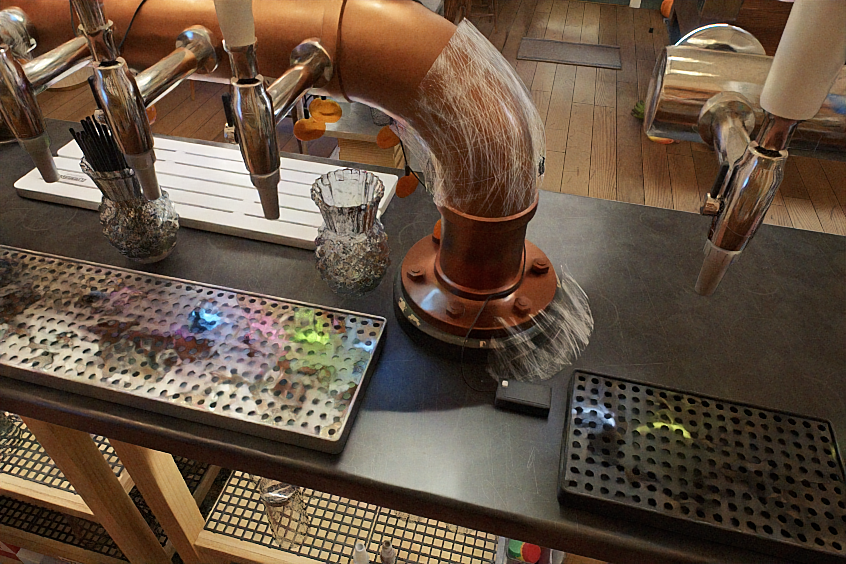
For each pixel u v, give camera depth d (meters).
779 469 0.613
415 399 0.704
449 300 0.753
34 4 0.631
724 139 0.474
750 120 0.503
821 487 0.622
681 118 0.529
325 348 0.726
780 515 0.599
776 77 0.365
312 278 0.860
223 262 0.883
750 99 0.508
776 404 0.707
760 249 0.928
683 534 0.587
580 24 4.868
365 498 0.643
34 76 0.541
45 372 0.686
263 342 0.761
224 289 0.799
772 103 0.372
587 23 4.889
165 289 0.799
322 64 0.576
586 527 0.591
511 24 4.835
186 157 1.066
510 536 0.620
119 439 0.699
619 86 3.977
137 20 0.611
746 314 0.820
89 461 0.901
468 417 0.686
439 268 0.773
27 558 1.396
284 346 0.727
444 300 0.753
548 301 0.755
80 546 1.247
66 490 1.035
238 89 0.459
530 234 0.946
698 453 0.626
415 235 0.939
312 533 0.995
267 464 0.647
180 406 0.657
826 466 0.616
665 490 0.618
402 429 0.673
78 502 1.026
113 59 0.479
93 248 0.902
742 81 0.507
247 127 0.476
